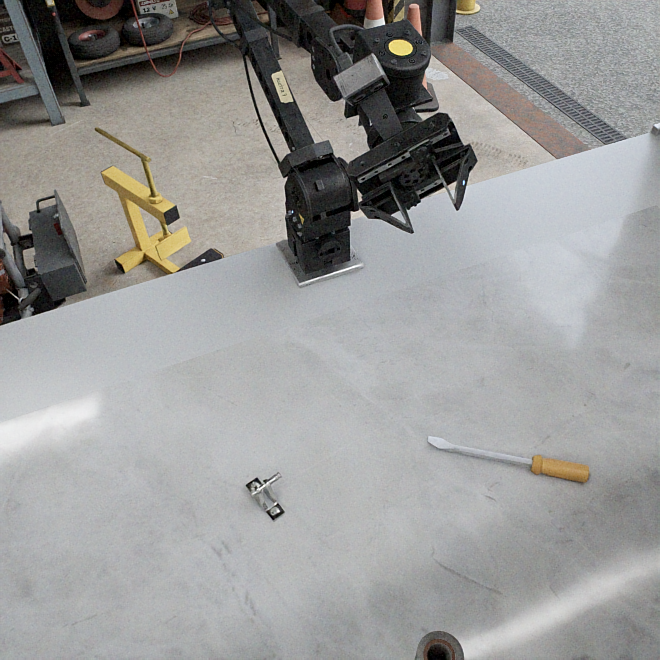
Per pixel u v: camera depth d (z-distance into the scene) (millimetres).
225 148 2920
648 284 1037
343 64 584
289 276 1086
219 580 748
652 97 3073
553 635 691
